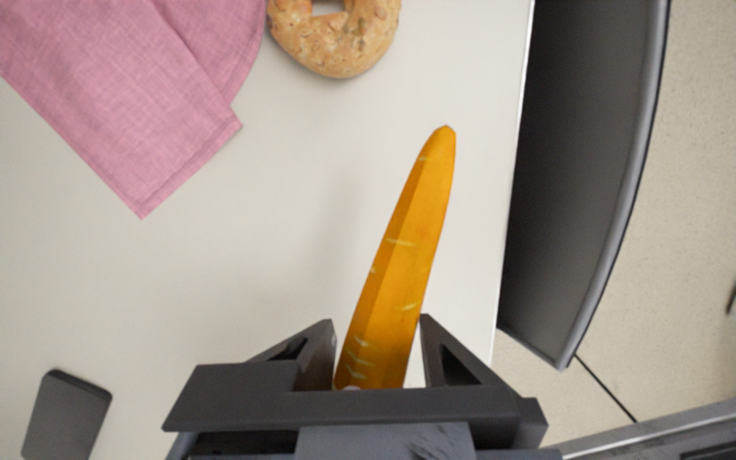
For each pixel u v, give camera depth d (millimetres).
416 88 217
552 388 1220
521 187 290
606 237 198
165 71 209
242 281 271
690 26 825
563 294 233
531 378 1209
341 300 273
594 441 302
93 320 290
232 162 238
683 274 1048
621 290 1076
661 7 154
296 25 185
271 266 265
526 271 277
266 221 252
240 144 233
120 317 287
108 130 223
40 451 336
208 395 75
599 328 1127
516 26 203
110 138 227
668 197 969
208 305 280
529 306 267
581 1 198
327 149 232
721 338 1121
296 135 230
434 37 206
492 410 65
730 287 1057
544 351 241
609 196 199
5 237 266
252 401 73
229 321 284
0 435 344
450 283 264
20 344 302
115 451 345
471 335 279
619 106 187
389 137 228
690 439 273
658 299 1081
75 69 208
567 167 233
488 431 68
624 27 175
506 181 235
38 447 334
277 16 185
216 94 215
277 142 232
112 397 317
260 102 223
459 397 68
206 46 211
